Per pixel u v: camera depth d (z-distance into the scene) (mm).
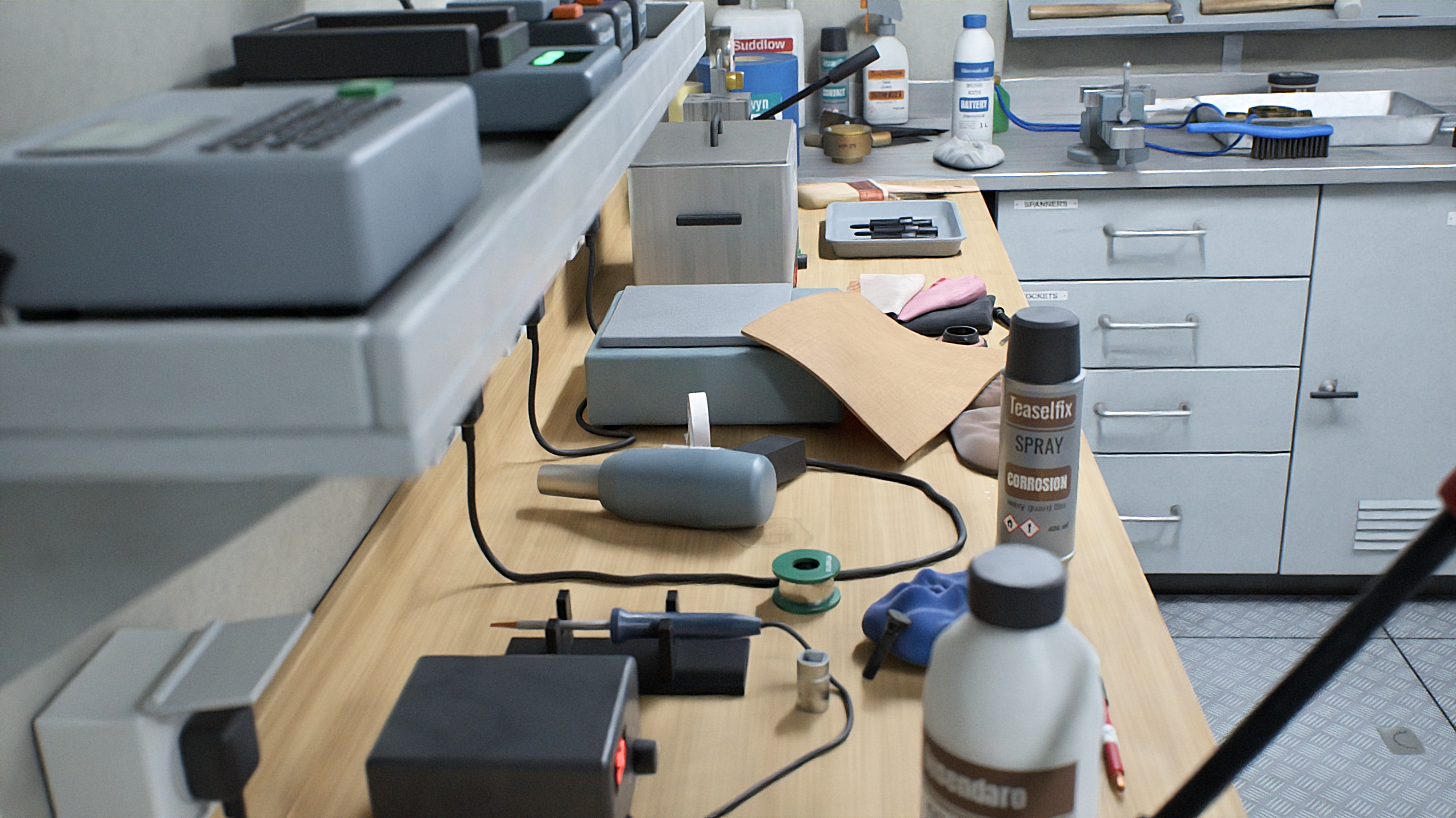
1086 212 2646
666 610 1046
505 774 803
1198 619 2885
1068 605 1117
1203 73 3114
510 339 520
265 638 683
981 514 1276
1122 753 933
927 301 1770
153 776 650
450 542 1262
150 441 411
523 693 867
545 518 1301
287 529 946
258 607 898
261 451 410
